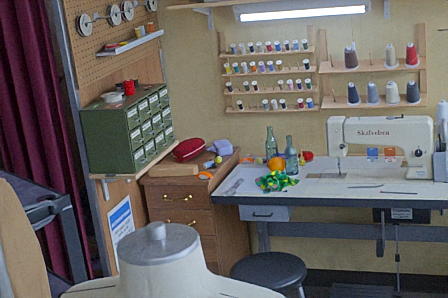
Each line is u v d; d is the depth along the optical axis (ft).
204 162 10.917
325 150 11.125
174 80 11.593
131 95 9.394
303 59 10.744
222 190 10.014
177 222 10.557
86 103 9.210
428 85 10.246
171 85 11.642
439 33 9.948
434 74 10.164
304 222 11.128
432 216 10.901
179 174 10.428
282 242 11.945
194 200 10.326
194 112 11.669
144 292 2.786
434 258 11.124
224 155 11.121
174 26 11.268
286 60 10.839
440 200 8.796
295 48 10.538
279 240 11.951
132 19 10.306
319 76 10.750
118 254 2.812
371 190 9.358
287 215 9.615
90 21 9.007
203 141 11.352
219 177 10.624
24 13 8.579
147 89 9.610
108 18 9.541
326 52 10.521
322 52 10.541
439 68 10.112
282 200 9.535
